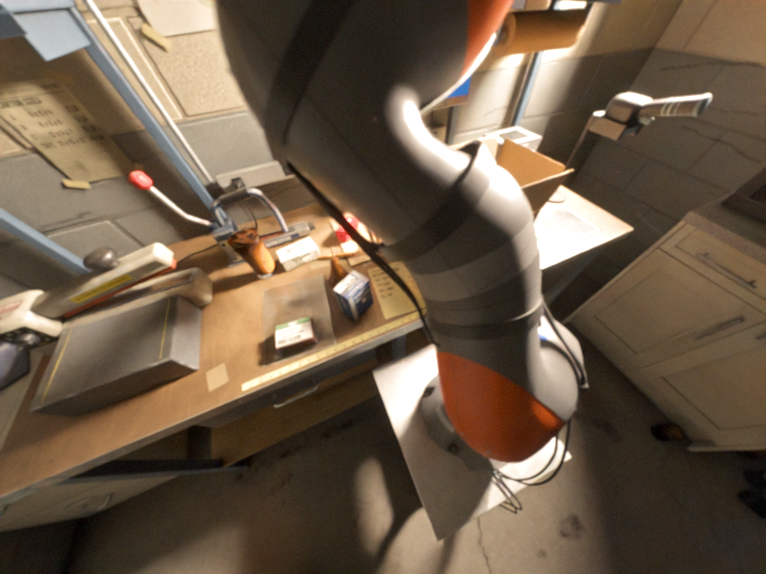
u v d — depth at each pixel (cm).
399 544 99.9
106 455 47.9
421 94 15.8
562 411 25.9
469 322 22.1
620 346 129.6
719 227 79.4
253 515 106.7
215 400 53.1
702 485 107.3
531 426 24.5
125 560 98.3
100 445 48.2
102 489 90.3
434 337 28.2
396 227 18.0
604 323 134.1
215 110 66.2
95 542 101.8
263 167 78.6
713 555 93.8
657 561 93.7
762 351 82.8
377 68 12.6
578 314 146.7
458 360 24.9
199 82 60.9
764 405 86.8
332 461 118.4
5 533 84.7
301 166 16.5
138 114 57.7
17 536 87.2
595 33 94.7
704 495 105.2
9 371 75.8
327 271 75.9
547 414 24.8
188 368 55.2
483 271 18.9
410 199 16.1
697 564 92.5
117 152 63.6
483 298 20.2
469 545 99.0
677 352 106.3
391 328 62.8
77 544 101.4
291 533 102.9
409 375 70.9
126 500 110.6
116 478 64.4
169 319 56.3
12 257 70.1
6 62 46.4
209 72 60.3
